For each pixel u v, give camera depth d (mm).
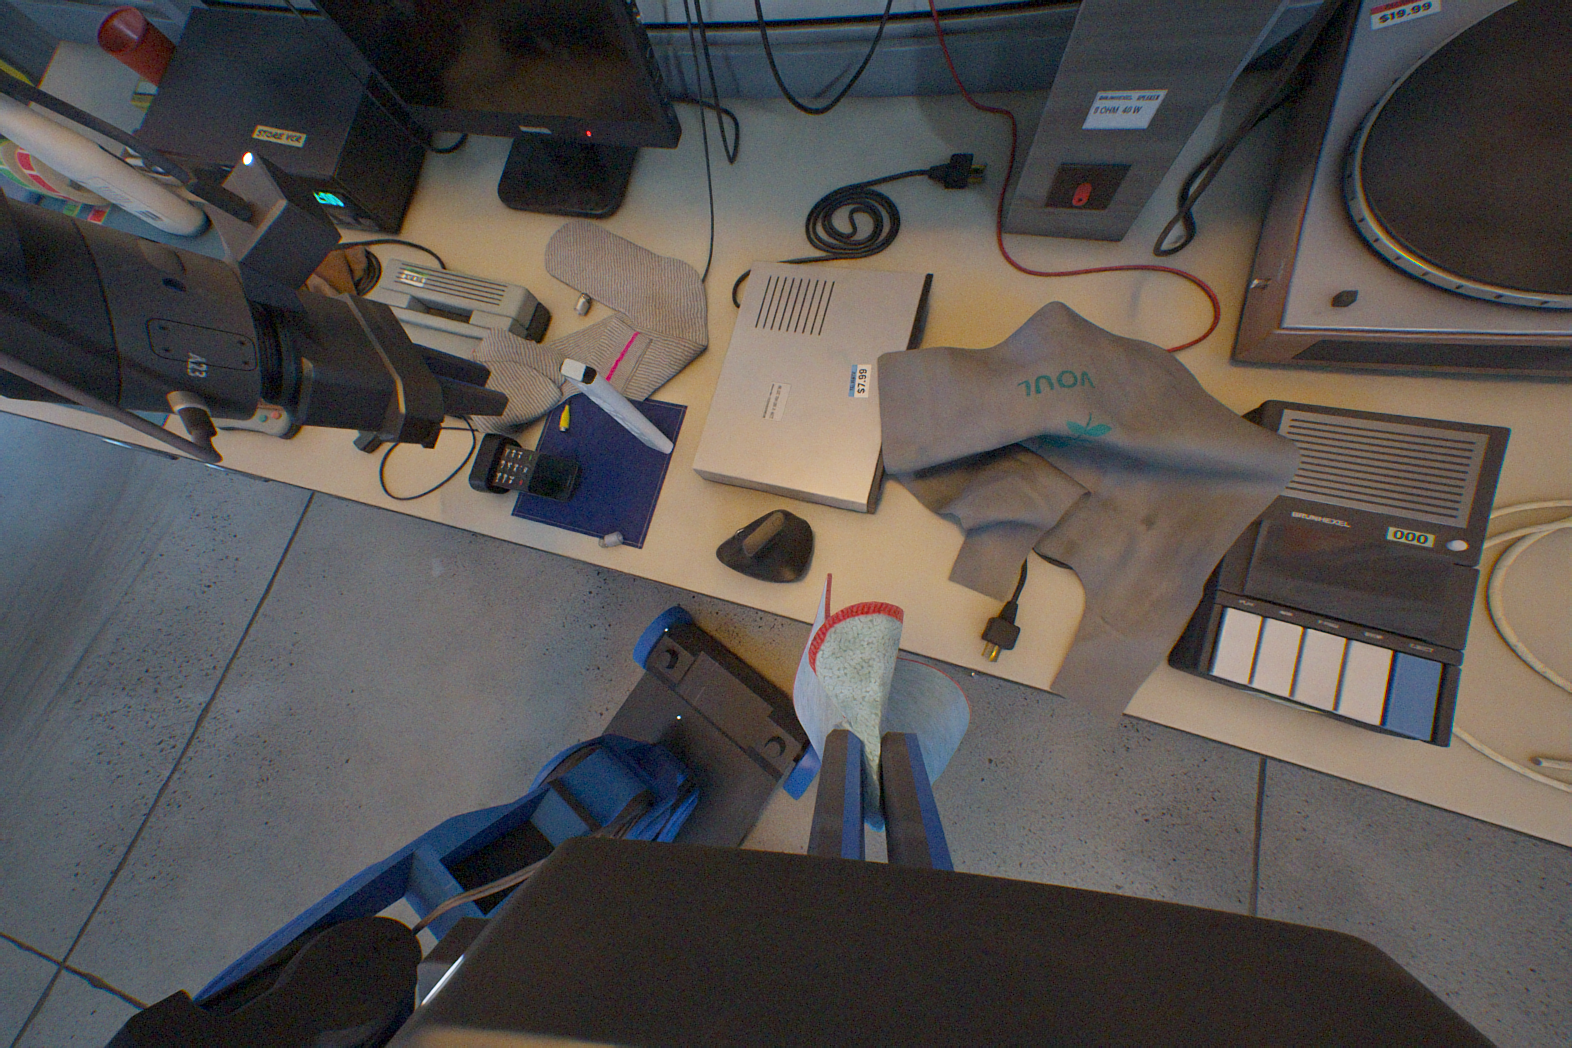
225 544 1890
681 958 50
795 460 524
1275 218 490
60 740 1837
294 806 1605
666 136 621
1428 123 434
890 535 532
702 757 1202
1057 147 475
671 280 659
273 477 735
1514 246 405
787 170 659
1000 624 469
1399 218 424
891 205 609
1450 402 458
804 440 527
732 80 679
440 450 686
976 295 567
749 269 641
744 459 537
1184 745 1151
